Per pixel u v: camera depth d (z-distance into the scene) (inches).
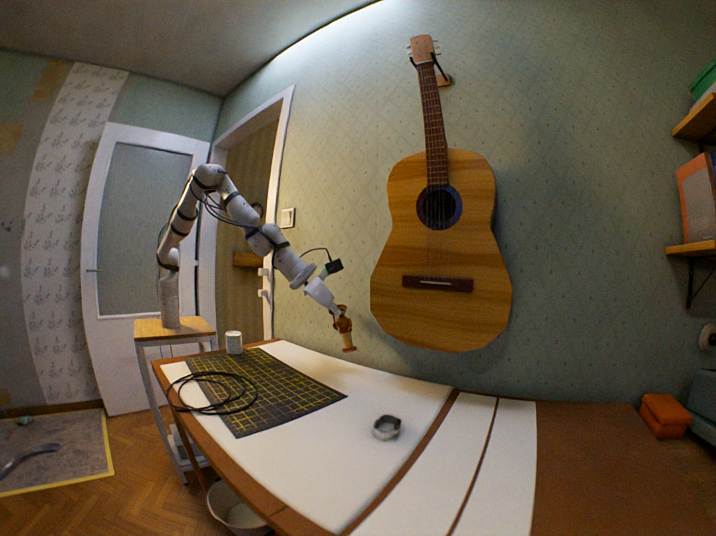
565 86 14.37
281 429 16.09
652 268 10.64
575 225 16.99
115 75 29.43
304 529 6.92
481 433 14.68
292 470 11.62
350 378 26.73
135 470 23.51
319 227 36.49
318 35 38.06
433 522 7.11
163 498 20.62
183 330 32.91
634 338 11.87
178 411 14.90
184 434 22.40
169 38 28.26
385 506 8.79
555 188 18.05
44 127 16.91
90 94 25.41
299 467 12.01
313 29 38.53
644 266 11.41
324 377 26.64
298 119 39.94
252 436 14.50
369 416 18.94
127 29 18.10
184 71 44.09
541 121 17.67
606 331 14.47
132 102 38.41
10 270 15.65
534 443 11.47
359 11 31.13
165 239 30.03
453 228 20.77
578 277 16.99
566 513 4.31
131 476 21.40
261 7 28.15
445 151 20.53
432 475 11.05
